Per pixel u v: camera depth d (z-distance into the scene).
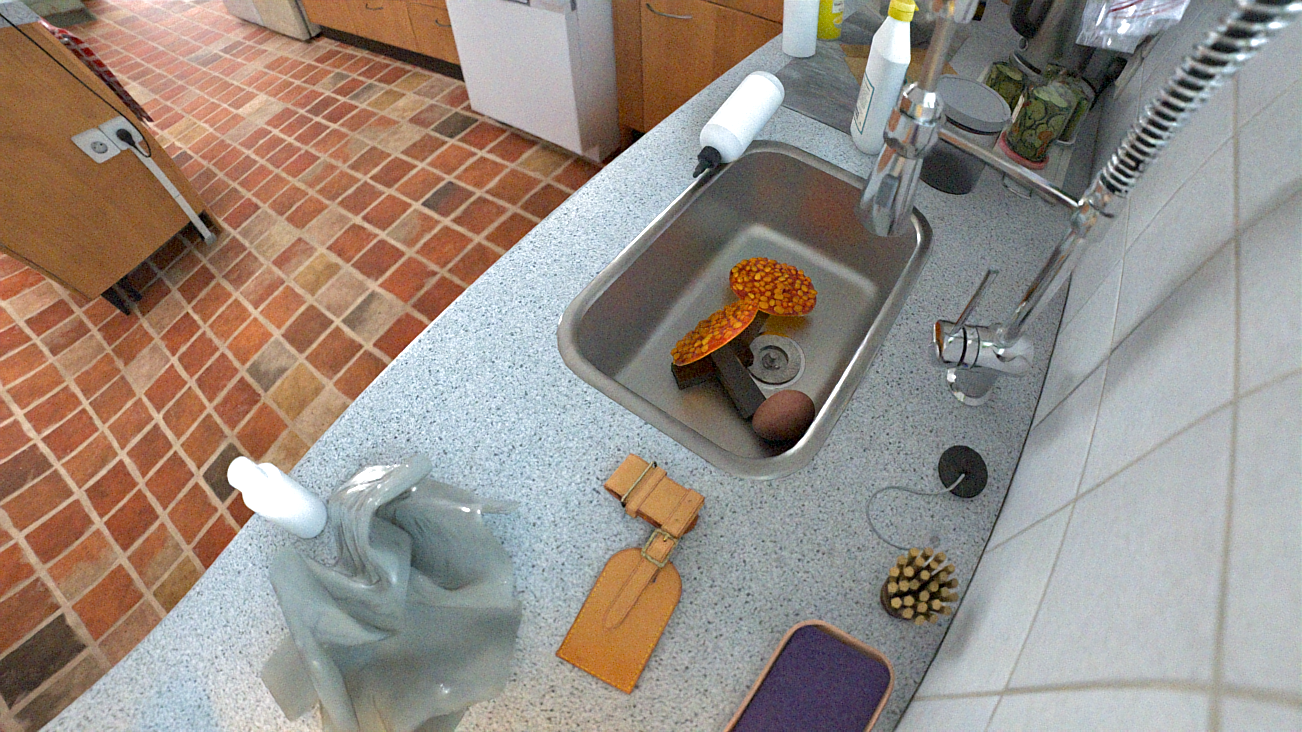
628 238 0.684
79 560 1.291
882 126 0.724
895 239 0.753
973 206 0.728
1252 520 0.182
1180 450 0.249
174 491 1.413
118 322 1.756
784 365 0.783
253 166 2.209
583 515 0.515
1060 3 0.795
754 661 0.449
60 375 1.628
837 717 0.410
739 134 0.707
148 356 1.671
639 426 0.560
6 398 1.577
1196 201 0.361
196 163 2.266
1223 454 0.214
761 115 0.721
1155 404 0.301
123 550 1.310
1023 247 0.691
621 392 0.577
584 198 0.721
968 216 0.717
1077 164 0.802
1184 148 0.428
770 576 0.486
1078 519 0.334
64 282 1.543
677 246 0.744
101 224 1.555
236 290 1.820
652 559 0.482
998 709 0.283
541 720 0.421
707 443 0.549
